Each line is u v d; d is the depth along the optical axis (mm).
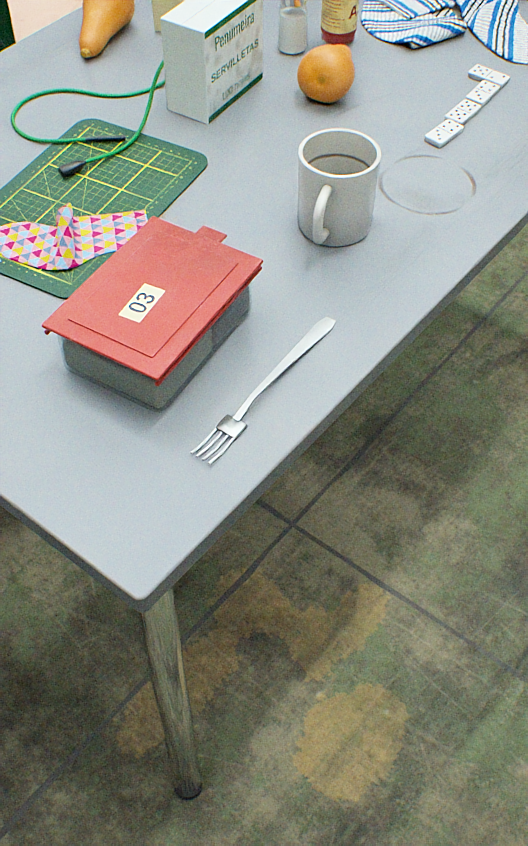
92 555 788
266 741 1445
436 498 1714
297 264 1001
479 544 1655
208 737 1449
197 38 1070
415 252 1012
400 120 1158
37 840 1355
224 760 1427
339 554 1643
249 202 1063
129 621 1569
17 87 1207
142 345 844
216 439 858
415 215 1049
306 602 1589
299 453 872
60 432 866
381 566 1629
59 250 988
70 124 1156
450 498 1713
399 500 1711
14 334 941
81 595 1598
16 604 1588
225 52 1114
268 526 1679
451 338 1952
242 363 916
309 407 883
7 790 1399
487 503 1706
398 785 1403
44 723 1463
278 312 958
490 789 1397
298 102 1182
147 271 902
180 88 1137
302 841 1355
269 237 1027
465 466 1756
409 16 1286
